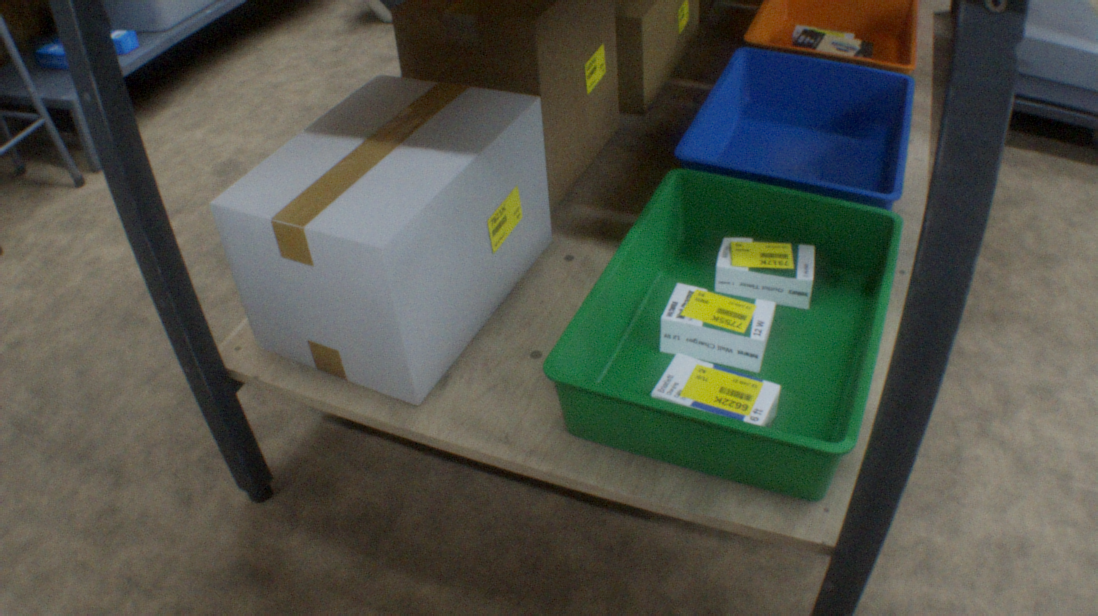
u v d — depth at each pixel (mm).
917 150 1319
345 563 1083
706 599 998
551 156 1197
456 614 1013
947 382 1234
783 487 813
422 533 1116
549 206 1233
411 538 1110
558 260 1158
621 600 1011
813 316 1022
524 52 1093
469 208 966
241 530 1132
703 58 1636
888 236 1021
